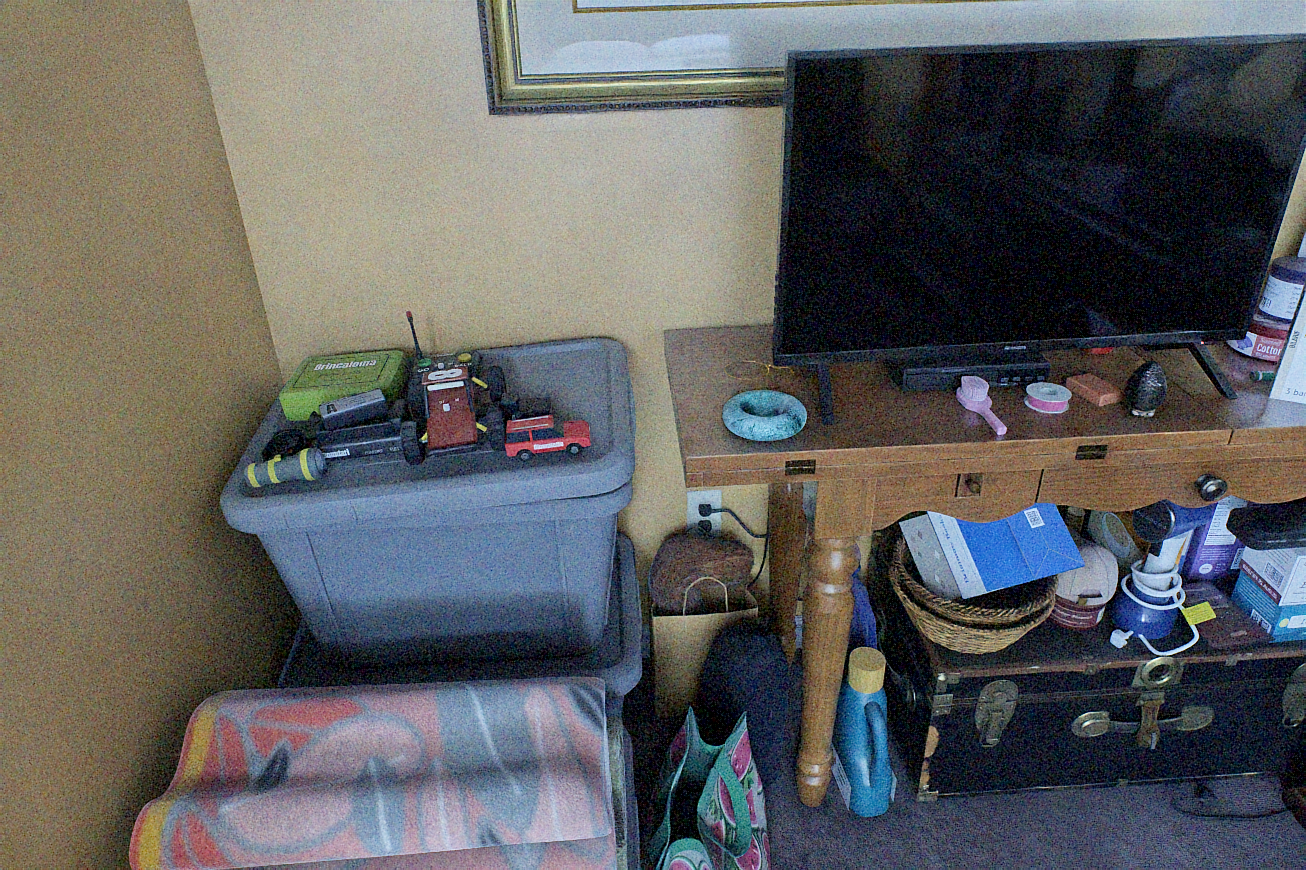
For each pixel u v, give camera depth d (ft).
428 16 4.462
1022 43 3.769
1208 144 4.045
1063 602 5.114
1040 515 5.088
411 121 4.695
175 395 4.048
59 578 3.157
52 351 3.181
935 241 4.152
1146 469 4.293
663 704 5.950
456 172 4.835
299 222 4.911
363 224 4.938
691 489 5.910
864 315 4.300
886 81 3.789
